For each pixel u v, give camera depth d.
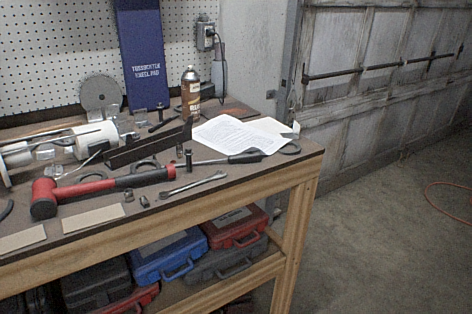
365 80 2.044
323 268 1.756
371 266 1.774
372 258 1.827
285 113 1.660
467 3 2.344
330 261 1.802
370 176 2.596
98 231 0.672
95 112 1.111
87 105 1.105
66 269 0.670
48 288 0.847
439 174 2.657
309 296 1.596
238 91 1.545
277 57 1.586
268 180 0.921
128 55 1.092
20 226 0.653
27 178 0.805
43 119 1.110
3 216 0.664
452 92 2.931
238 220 1.172
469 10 2.434
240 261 1.141
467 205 2.288
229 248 1.115
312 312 1.516
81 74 1.093
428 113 2.821
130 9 1.048
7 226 0.650
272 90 1.660
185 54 1.280
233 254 1.101
